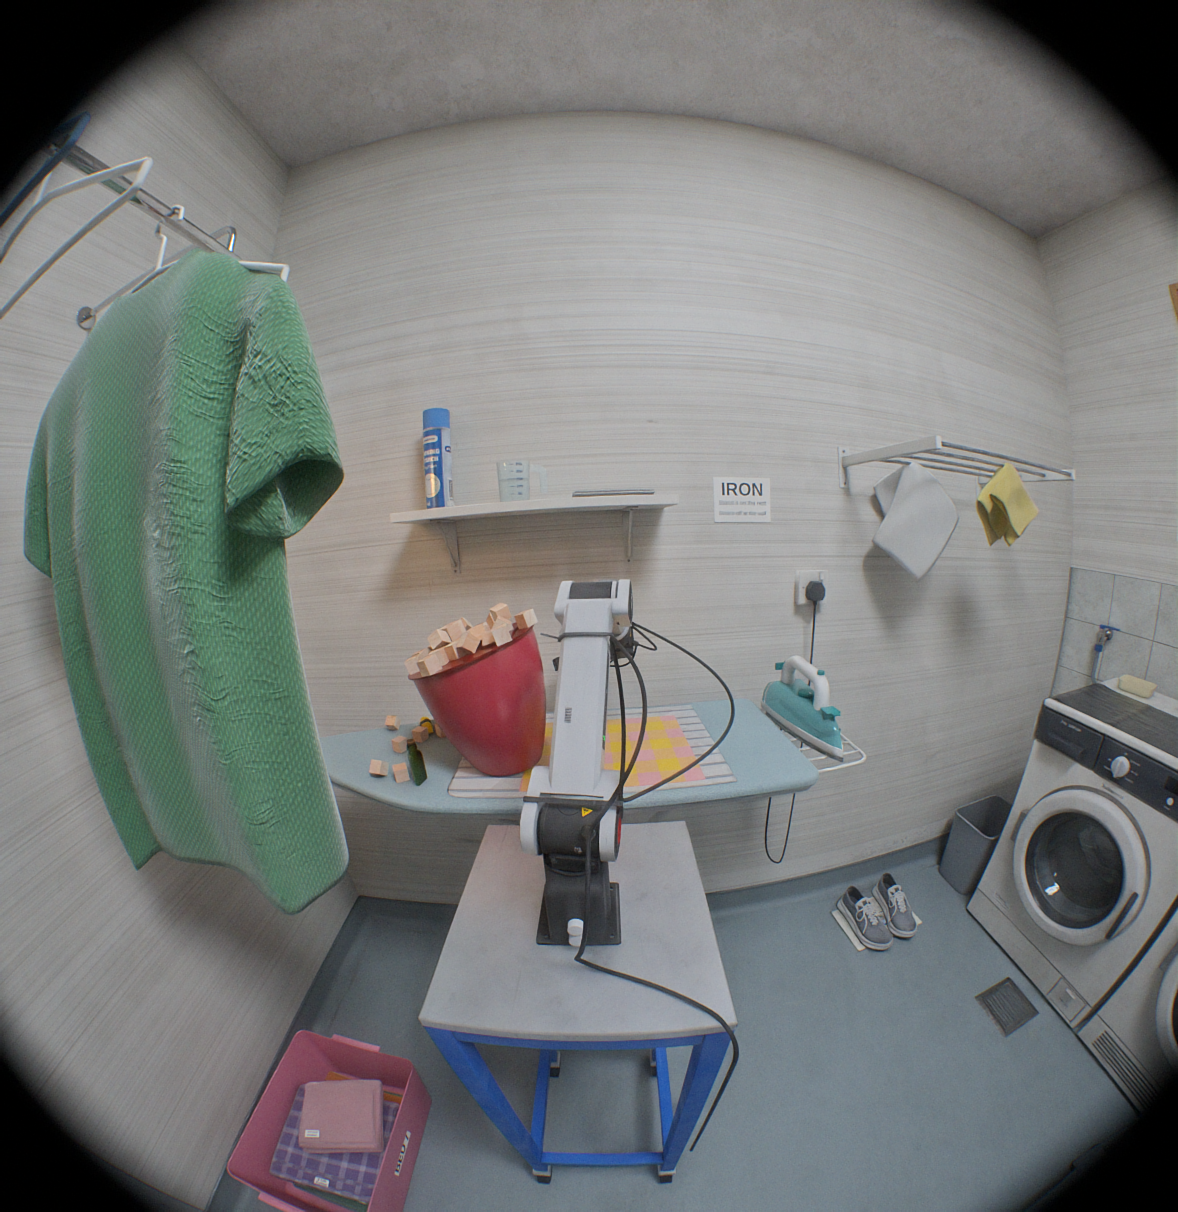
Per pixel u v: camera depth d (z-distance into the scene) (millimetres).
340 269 796
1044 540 1029
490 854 512
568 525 982
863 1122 480
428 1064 735
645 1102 656
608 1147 543
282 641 338
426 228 786
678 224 812
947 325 869
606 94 640
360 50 360
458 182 754
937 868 1234
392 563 983
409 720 1075
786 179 767
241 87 317
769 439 950
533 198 781
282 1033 642
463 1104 636
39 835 268
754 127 716
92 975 263
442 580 998
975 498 992
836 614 1055
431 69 482
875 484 953
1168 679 632
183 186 376
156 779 325
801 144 728
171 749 334
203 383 256
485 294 845
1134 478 710
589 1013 291
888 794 1205
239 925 661
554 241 817
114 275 328
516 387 905
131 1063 236
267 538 306
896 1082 549
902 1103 488
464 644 645
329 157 685
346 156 691
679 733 848
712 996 298
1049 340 858
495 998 305
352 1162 375
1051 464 967
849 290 854
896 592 1048
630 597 534
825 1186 356
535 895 442
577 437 937
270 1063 553
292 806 359
